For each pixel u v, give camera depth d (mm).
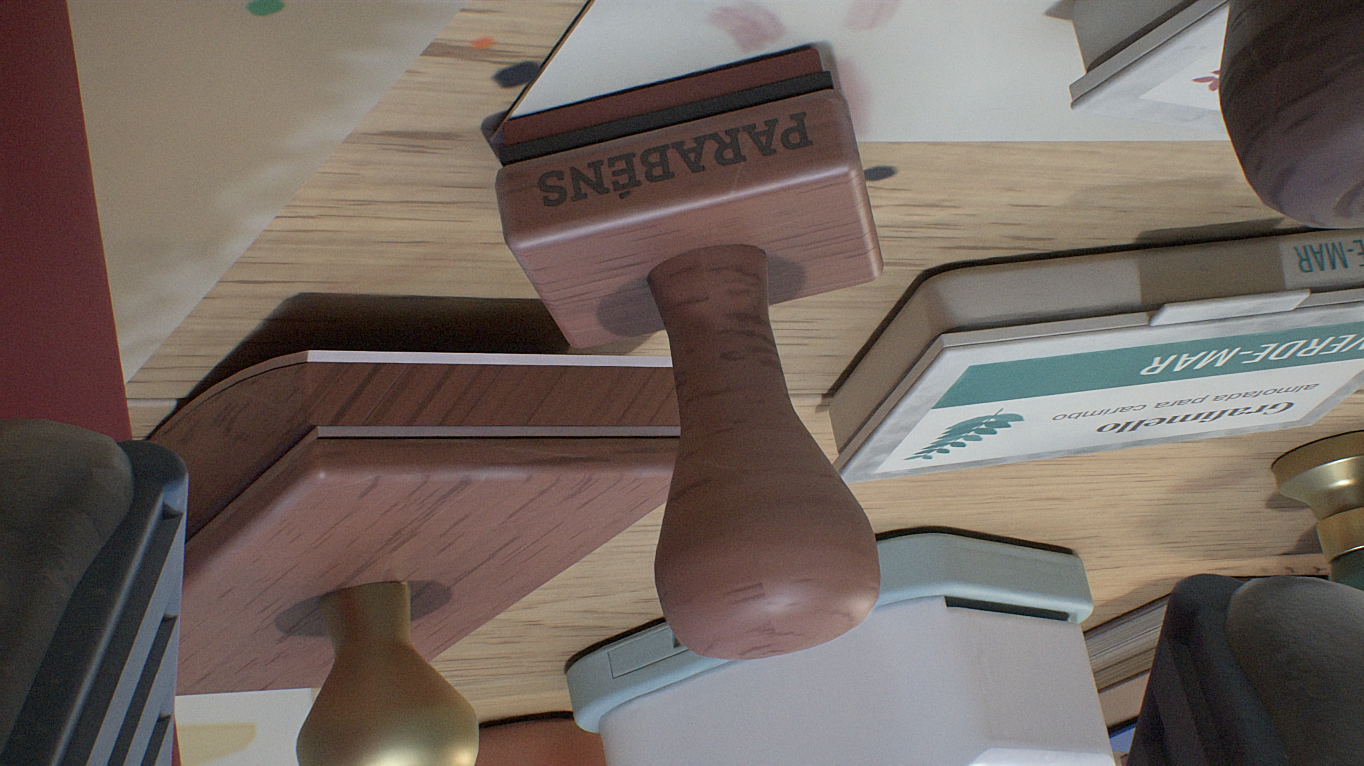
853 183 306
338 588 390
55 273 200
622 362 373
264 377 356
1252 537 599
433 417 353
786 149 303
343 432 345
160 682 112
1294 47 199
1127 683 648
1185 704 111
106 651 102
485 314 373
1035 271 392
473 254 351
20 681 96
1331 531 530
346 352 349
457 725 383
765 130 304
